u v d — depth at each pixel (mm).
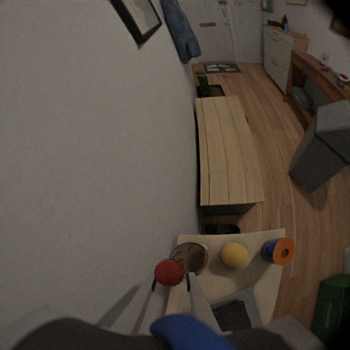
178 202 474
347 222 381
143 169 257
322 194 676
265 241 266
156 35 386
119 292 160
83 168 135
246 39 1364
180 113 599
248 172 750
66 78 101
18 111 63
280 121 1176
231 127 914
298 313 337
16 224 63
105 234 158
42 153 90
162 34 485
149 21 302
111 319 127
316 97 674
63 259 97
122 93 198
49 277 77
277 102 1274
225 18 1122
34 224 78
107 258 154
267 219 927
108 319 122
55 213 100
